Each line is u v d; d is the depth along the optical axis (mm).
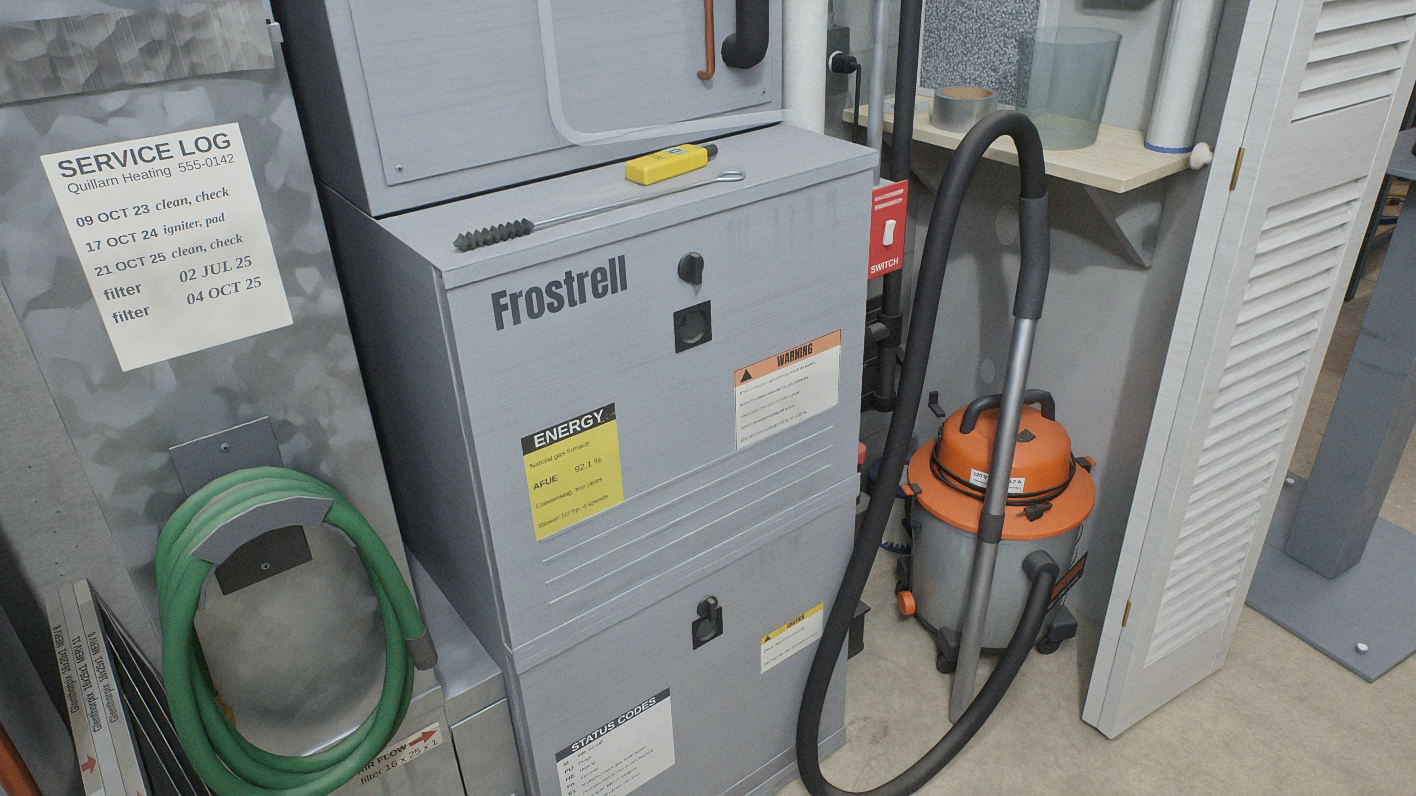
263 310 789
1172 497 1335
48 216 674
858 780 1551
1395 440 1766
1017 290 1403
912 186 1836
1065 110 1544
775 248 1060
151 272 727
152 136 694
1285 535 2027
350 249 1047
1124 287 1562
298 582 906
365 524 814
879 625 1855
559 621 1079
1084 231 1588
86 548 1454
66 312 703
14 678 1041
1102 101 1488
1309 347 1367
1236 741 1594
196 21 678
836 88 1552
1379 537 2012
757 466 1186
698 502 1145
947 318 1901
